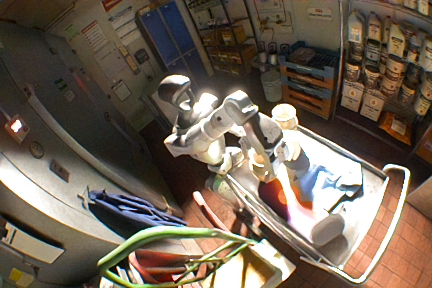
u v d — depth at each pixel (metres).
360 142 1.271
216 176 0.894
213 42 2.537
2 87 0.190
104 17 1.566
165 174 1.985
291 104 2.045
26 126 0.307
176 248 0.891
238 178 0.644
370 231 0.699
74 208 0.403
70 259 0.329
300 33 1.612
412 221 0.451
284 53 1.600
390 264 0.366
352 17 0.722
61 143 0.562
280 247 0.993
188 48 2.265
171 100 0.532
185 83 0.536
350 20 0.748
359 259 0.596
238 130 0.939
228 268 0.519
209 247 1.186
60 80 0.736
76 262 0.354
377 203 0.323
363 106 1.235
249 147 0.397
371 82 0.910
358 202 0.373
